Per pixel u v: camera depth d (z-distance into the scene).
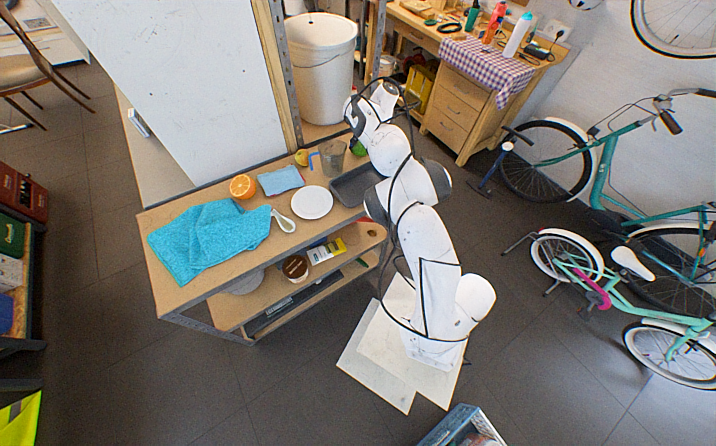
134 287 1.682
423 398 1.410
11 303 1.449
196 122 0.853
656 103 1.246
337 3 3.778
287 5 3.985
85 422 1.297
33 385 1.328
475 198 2.223
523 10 1.922
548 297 1.757
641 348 1.599
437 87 2.234
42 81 2.273
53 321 1.550
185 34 0.675
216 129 0.908
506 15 1.946
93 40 0.593
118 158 2.315
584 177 1.745
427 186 0.560
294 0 3.920
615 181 1.909
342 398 1.396
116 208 2.017
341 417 1.350
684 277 1.500
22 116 2.581
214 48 0.732
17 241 1.623
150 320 1.575
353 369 1.463
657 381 1.502
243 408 1.354
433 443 1.210
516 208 2.179
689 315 1.600
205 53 0.729
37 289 1.650
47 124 2.530
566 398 1.437
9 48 2.763
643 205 1.834
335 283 1.676
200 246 0.878
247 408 1.356
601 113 1.805
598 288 1.525
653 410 1.422
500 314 1.680
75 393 1.361
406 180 0.572
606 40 1.627
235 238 0.879
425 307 0.570
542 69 1.775
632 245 1.559
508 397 1.429
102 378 1.402
